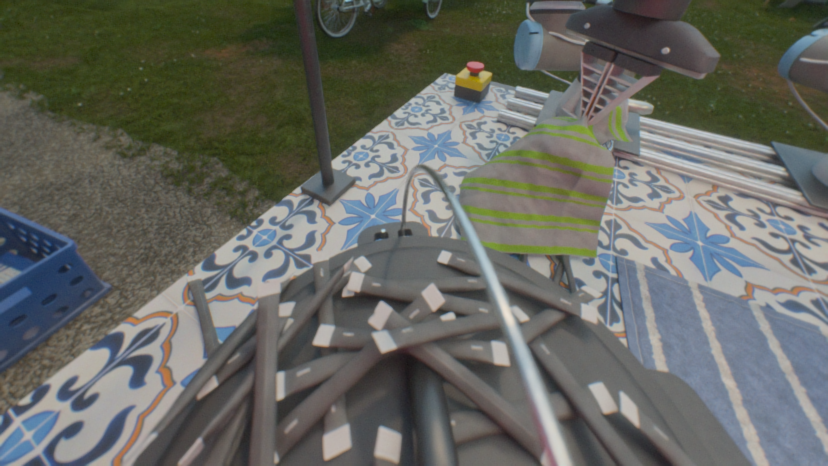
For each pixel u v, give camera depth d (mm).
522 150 412
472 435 167
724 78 3241
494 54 3527
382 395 183
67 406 295
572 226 409
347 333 196
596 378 203
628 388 201
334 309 226
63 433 282
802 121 2584
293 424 168
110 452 272
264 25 4030
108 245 1420
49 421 288
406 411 178
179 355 323
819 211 517
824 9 5857
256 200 1647
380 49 3526
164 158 1890
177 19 4064
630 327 357
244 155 1941
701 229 482
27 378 1055
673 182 564
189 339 334
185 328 342
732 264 437
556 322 222
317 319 221
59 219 1526
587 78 379
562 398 185
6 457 273
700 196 539
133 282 1289
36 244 1300
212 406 186
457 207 117
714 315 376
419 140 632
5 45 3073
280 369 197
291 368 197
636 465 156
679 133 671
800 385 330
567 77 3103
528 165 402
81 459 270
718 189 556
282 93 2608
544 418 68
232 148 1963
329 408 175
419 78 2950
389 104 2536
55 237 1141
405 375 191
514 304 235
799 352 353
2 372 1068
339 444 166
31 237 1254
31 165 1812
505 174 419
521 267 272
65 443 277
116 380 308
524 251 414
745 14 5504
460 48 3665
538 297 231
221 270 393
